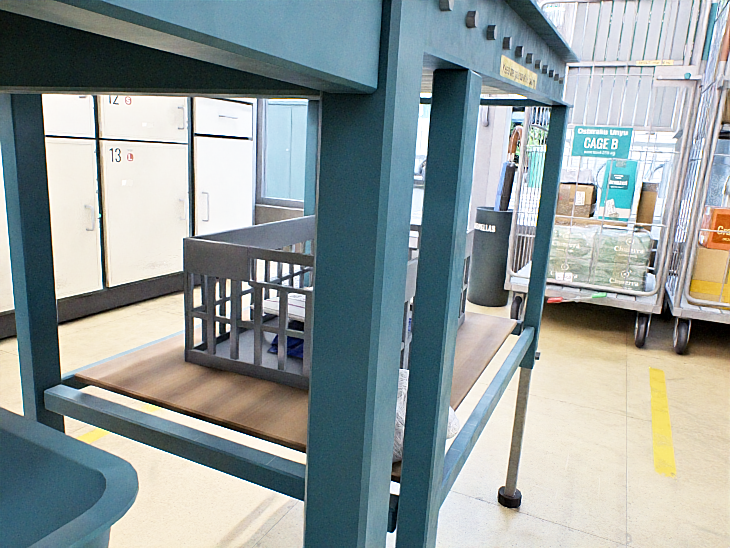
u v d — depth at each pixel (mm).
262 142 3620
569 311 2634
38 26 302
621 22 2519
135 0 111
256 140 3634
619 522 1090
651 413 1587
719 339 2335
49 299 654
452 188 399
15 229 617
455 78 384
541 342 2154
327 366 254
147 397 638
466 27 445
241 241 820
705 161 1924
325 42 178
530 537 1030
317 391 259
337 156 233
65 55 297
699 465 1321
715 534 1072
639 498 1174
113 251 2111
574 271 2222
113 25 116
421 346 432
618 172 2377
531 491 1175
